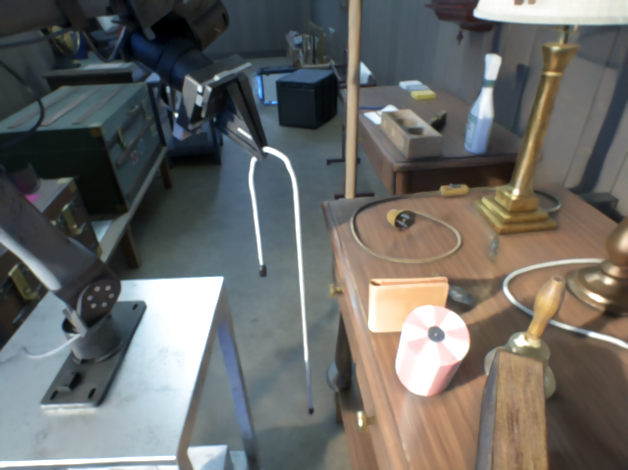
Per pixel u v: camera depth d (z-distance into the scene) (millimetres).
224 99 489
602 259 687
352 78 859
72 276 474
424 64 2018
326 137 3541
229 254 2096
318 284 1872
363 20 3182
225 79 457
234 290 1855
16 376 543
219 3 508
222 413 1335
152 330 606
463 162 1135
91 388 511
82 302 488
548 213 830
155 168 2381
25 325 623
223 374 1465
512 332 563
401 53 2350
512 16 555
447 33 1734
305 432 1271
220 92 460
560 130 1102
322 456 1207
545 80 663
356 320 601
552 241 745
